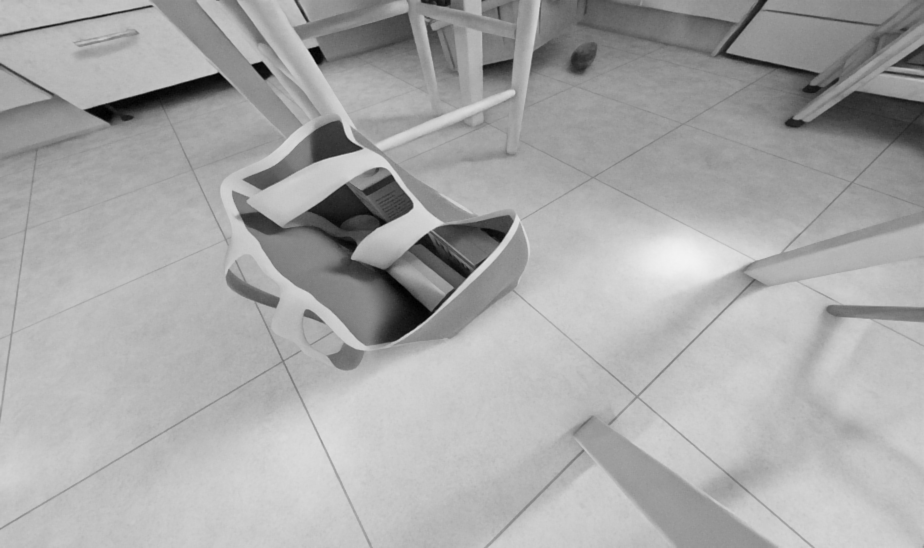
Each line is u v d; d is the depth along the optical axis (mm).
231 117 819
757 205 501
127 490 312
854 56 578
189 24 297
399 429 331
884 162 547
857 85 521
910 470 283
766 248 448
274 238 261
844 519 266
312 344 399
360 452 320
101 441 342
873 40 578
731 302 398
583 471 298
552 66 893
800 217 480
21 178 696
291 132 451
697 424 317
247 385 371
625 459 225
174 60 775
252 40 408
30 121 737
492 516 282
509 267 226
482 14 694
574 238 482
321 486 304
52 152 762
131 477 319
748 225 476
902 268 413
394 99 825
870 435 302
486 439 320
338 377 370
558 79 837
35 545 290
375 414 342
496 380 356
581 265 450
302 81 269
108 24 665
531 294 425
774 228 470
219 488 308
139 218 581
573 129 677
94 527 295
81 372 395
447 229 292
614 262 449
